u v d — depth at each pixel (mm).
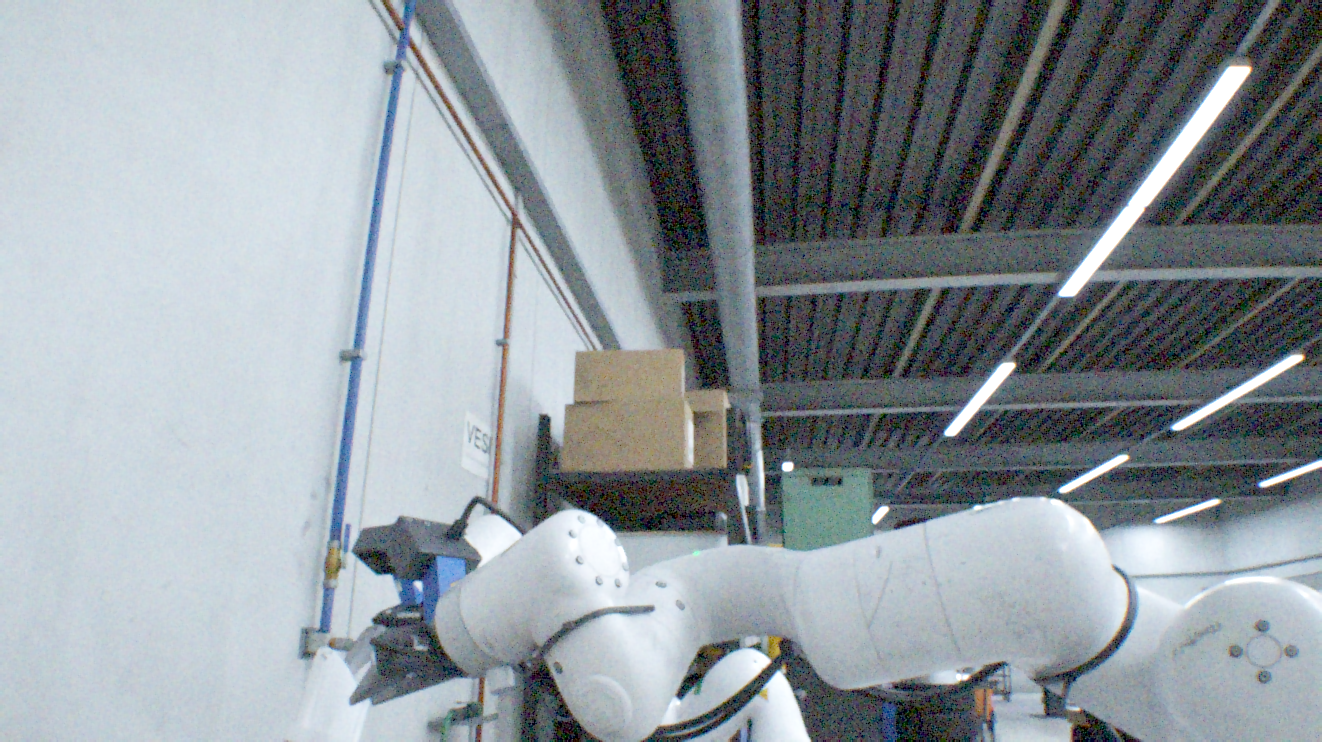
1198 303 8090
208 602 1194
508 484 2653
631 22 4563
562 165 3518
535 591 485
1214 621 297
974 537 390
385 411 1802
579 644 474
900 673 412
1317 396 9116
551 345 3248
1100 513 19378
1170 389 9659
